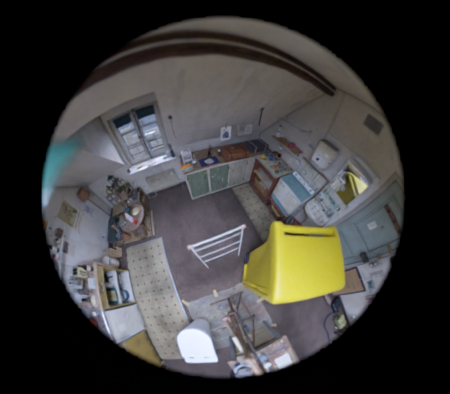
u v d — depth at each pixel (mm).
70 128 298
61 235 539
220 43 276
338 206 1245
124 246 1809
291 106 1259
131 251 1775
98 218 1631
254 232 2153
